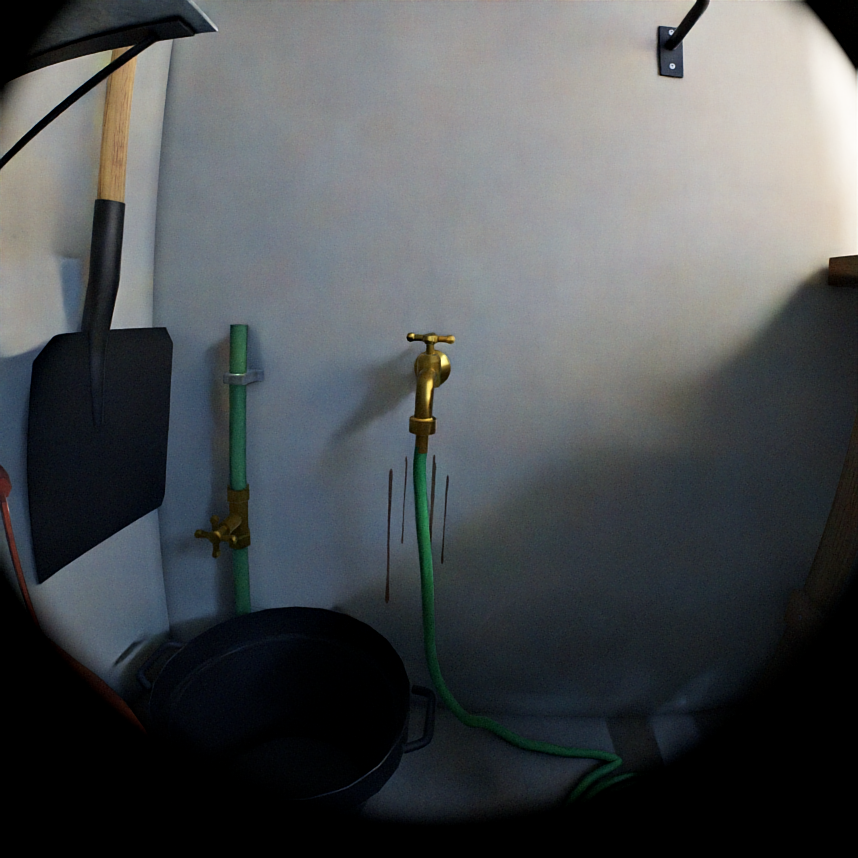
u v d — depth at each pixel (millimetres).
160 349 618
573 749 574
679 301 604
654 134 592
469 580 657
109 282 502
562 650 651
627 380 617
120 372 561
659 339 610
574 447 630
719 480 613
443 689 593
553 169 609
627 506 628
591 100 598
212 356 673
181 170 660
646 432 619
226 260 661
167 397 640
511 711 666
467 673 668
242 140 648
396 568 667
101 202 487
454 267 630
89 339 503
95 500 523
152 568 682
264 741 570
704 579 624
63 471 468
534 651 655
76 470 490
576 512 636
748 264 591
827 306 582
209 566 699
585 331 619
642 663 641
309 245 648
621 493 628
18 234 430
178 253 668
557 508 638
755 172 582
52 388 446
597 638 645
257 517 683
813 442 596
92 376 510
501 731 600
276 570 687
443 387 642
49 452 443
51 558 439
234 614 701
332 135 634
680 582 627
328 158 637
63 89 460
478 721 601
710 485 615
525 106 607
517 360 630
